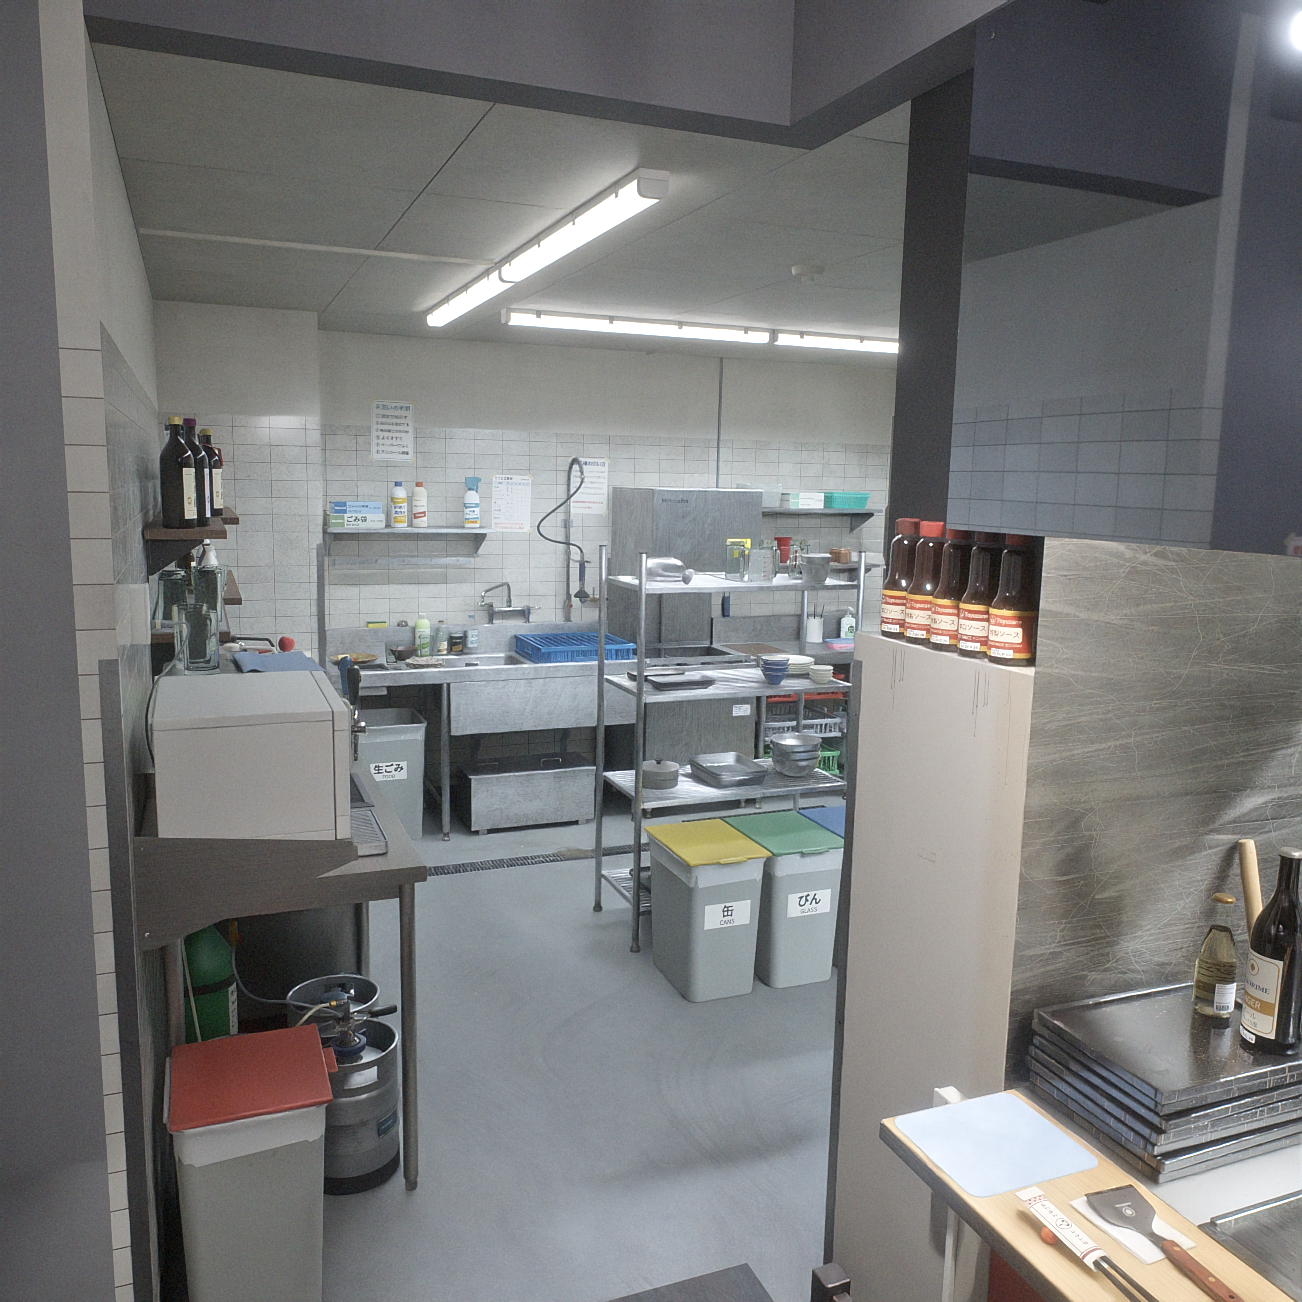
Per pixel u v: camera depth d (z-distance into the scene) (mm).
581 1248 2583
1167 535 1314
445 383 5716
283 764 2121
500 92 2014
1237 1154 1516
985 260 1594
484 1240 2603
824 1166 2912
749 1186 2823
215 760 2073
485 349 5767
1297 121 1141
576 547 6116
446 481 5794
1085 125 1408
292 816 2142
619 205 2617
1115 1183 1471
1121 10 1347
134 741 2206
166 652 2988
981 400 1614
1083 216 1417
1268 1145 1538
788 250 3335
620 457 6133
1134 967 1761
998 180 1562
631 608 6245
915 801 1871
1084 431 1430
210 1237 2224
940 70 1861
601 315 4737
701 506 5658
